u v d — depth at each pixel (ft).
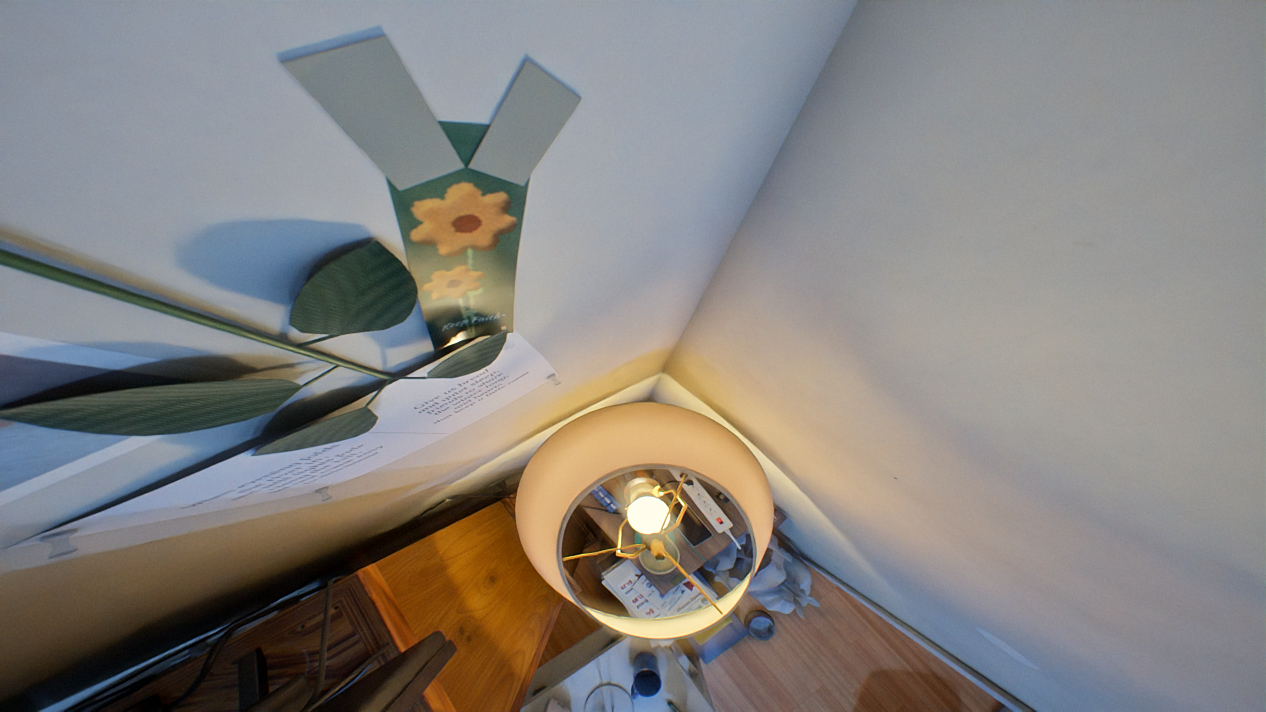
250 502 0.816
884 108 0.432
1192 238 0.335
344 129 0.250
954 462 0.859
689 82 0.365
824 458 1.481
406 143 0.279
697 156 0.483
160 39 0.178
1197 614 0.668
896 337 0.694
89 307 0.274
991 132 0.380
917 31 0.363
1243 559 0.527
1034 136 0.359
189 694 1.371
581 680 3.643
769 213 0.691
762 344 1.120
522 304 0.613
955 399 0.704
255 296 0.337
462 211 0.368
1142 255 0.367
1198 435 0.450
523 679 2.045
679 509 3.554
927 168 0.446
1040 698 1.822
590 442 1.697
